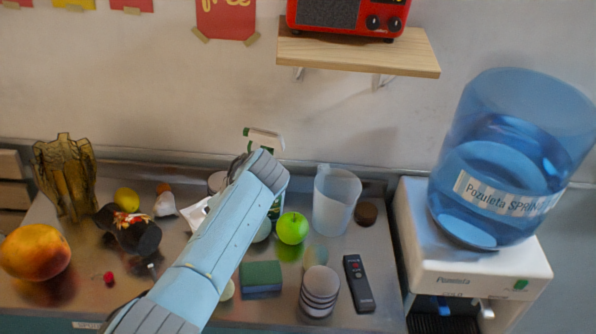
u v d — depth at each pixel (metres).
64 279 1.085
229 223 0.697
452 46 1.074
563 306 1.754
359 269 1.157
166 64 1.116
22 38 1.078
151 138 1.264
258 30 1.056
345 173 1.225
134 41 1.078
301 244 1.219
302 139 1.258
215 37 1.067
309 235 1.243
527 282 1.107
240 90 1.160
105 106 1.198
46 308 1.030
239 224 0.707
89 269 1.110
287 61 0.903
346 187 1.246
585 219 1.441
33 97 1.183
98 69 1.128
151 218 1.133
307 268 1.125
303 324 1.057
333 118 1.211
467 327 1.400
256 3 1.015
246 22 1.042
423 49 0.970
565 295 1.707
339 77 1.131
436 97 1.164
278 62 0.905
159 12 1.032
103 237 1.179
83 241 1.165
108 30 1.061
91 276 1.097
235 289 1.106
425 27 1.045
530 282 1.119
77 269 1.107
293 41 0.946
